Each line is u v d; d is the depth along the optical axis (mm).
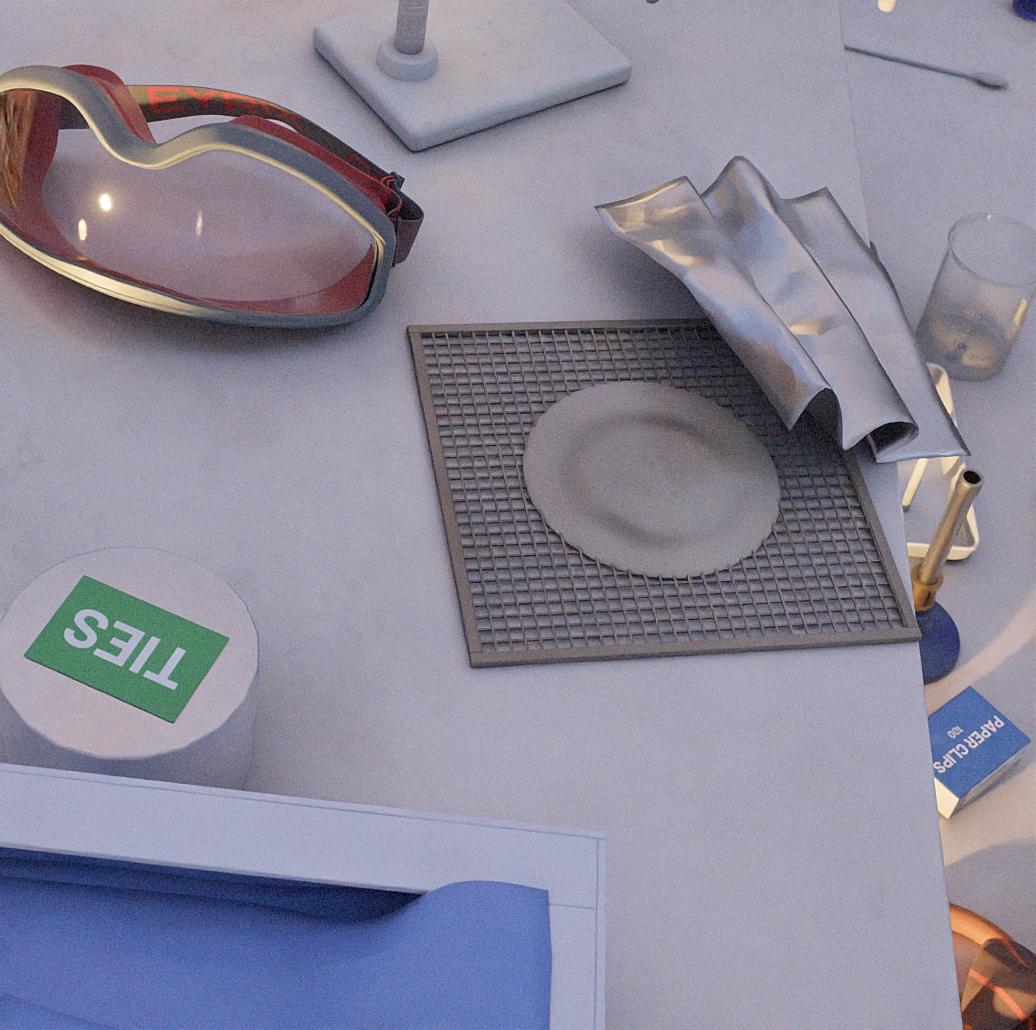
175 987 490
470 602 634
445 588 641
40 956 493
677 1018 549
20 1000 484
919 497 1317
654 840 586
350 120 794
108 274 685
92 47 807
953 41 1681
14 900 503
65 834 491
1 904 502
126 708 537
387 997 471
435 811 585
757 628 642
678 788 599
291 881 517
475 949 476
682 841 587
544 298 737
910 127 1593
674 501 673
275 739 596
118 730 532
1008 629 1254
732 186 756
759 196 745
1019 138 1600
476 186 775
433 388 700
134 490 654
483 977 472
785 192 793
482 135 796
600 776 599
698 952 563
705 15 869
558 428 689
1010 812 1161
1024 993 1021
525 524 663
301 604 630
